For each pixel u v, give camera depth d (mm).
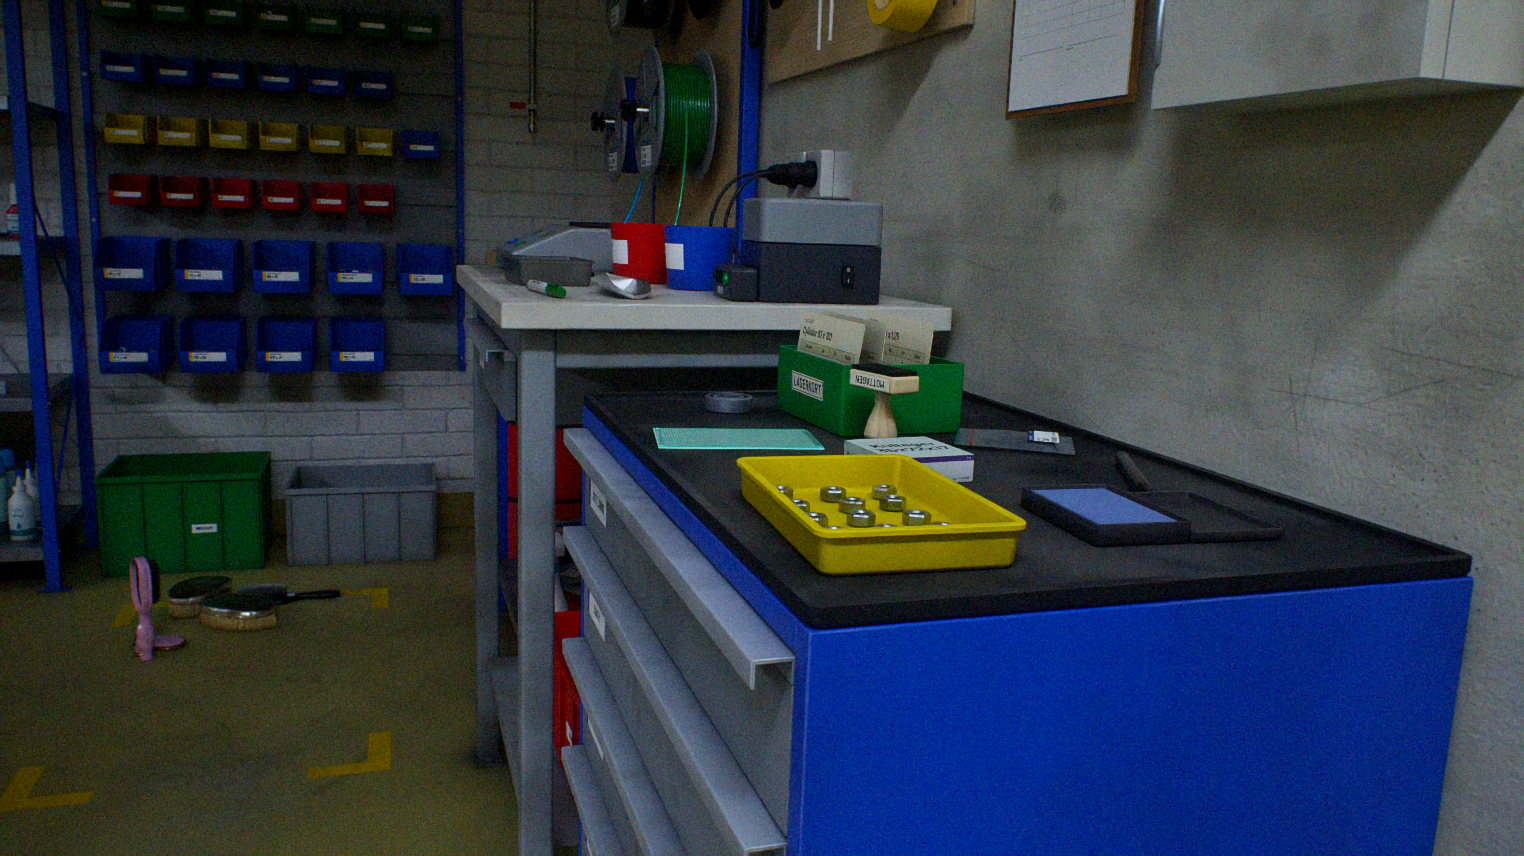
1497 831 752
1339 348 869
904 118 1580
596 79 3531
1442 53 696
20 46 2678
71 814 1873
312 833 1844
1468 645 770
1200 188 1013
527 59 3458
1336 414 873
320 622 2767
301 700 2332
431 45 3349
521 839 1407
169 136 3046
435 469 3589
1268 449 941
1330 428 879
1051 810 668
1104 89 1077
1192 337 1026
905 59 1574
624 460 1052
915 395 1125
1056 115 1226
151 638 2499
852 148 1756
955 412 1145
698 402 1279
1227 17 850
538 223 3553
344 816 1898
